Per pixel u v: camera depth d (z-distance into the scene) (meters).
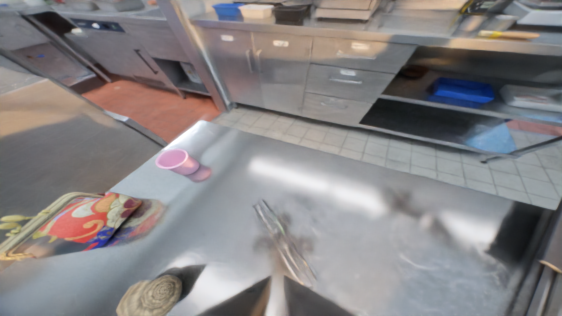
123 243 0.199
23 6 1.493
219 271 0.179
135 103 1.884
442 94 0.958
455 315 0.153
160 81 1.791
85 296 0.168
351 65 0.881
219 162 0.274
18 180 0.311
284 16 0.849
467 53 1.053
